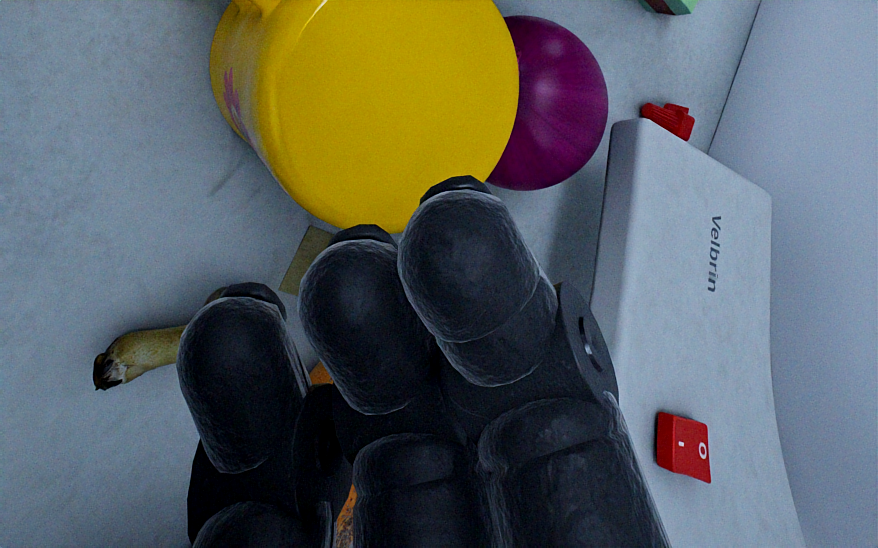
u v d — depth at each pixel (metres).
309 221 0.262
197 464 0.076
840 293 0.288
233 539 0.069
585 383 0.060
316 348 0.072
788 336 0.295
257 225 0.252
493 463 0.060
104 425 0.225
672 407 0.220
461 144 0.182
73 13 0.219
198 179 0.241
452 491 0.066
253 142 0.176
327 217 0.165
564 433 0.058
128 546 0.233
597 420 0.059
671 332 0.231
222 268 0.245
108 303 0.225
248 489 0.072
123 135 0.228
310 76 0.160
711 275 0.256
